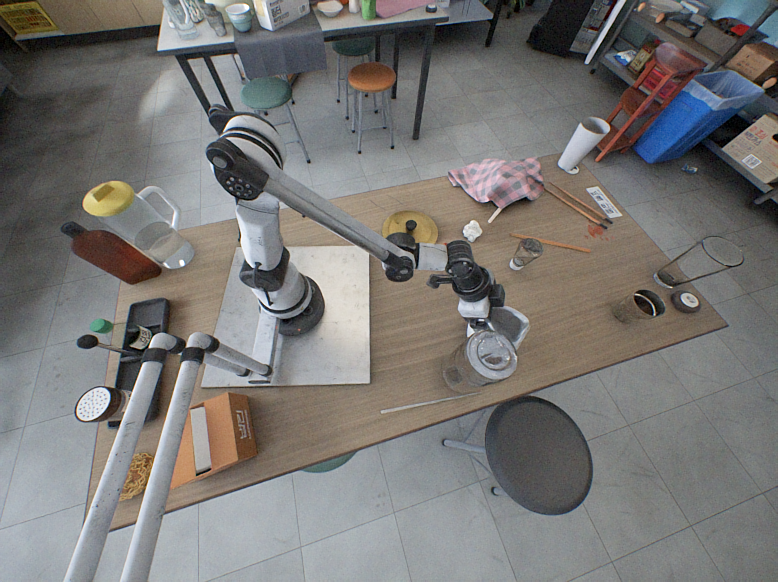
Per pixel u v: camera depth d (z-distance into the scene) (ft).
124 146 7.014
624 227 2.789
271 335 1.904
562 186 3.044
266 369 1.673
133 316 2.263
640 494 3.815
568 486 2.571
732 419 4.261
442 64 9.018
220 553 3.490
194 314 2.312
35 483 3.796
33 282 5.217
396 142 7.191
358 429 1.935
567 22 8.601
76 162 6.729
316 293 2.210
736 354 4.729
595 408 4.315
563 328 2.291
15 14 8.469
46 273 5.309
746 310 5.110
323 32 4.684
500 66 9.003
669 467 3.964
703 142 6.720
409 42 9.679
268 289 1.698
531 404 2.891
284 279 1.748
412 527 3.630
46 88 8.174
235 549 3.509
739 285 5.352
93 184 6.397
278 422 1.949
